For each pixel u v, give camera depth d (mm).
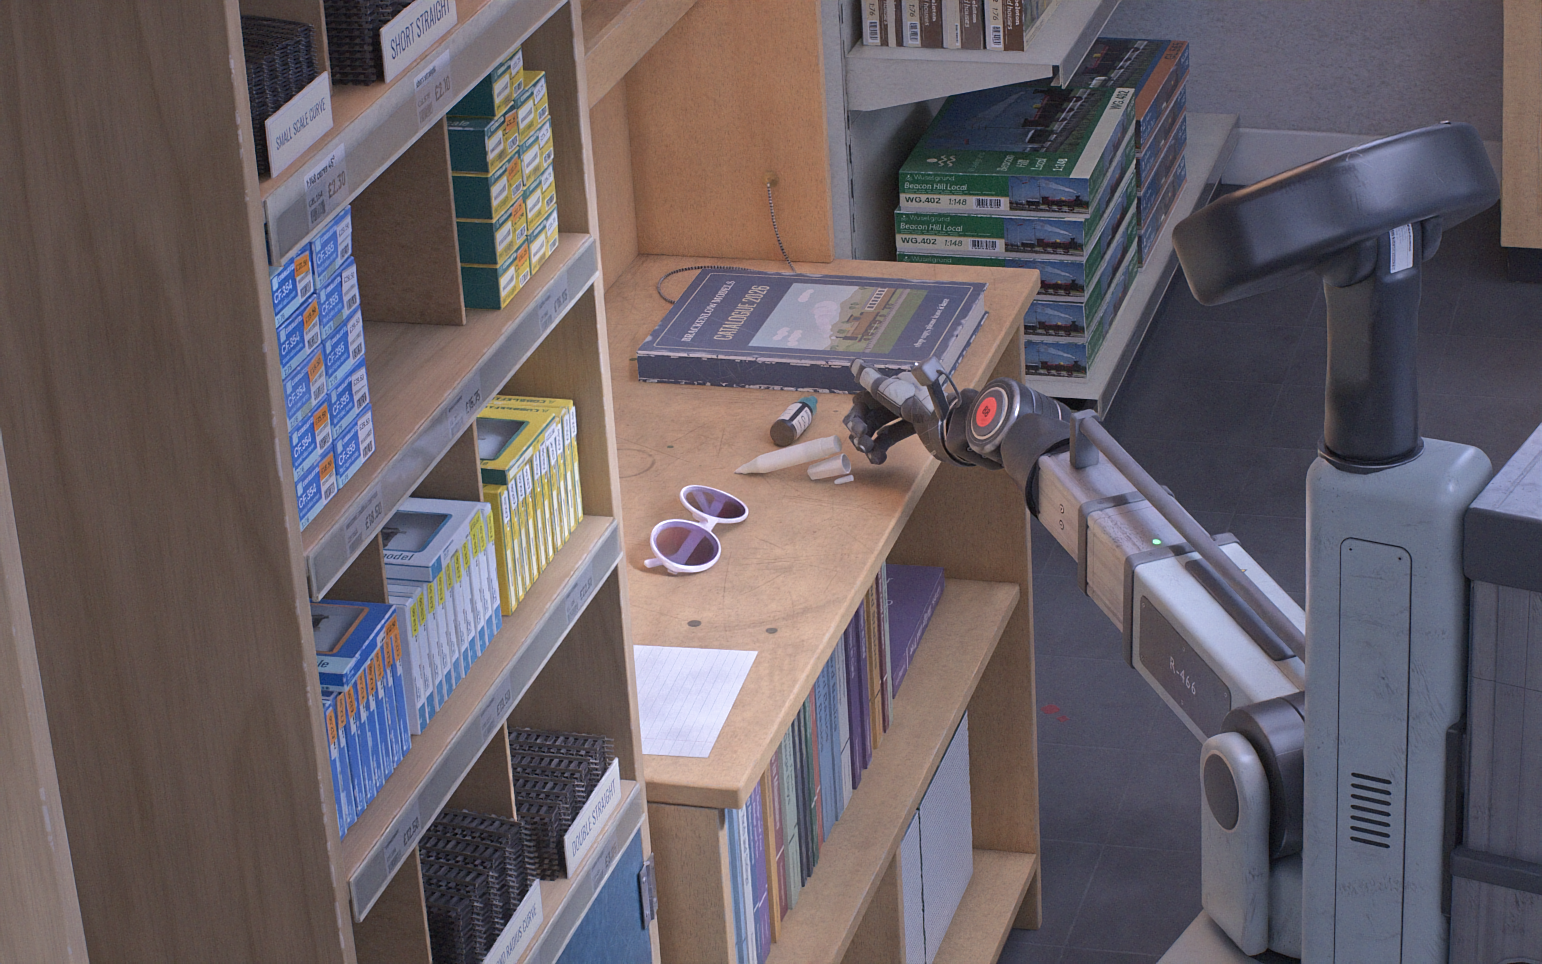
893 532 3173
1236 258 2173
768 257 3763
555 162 2544
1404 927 2363
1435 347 5438
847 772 3425
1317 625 2309
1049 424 2994
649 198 3774
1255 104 6065
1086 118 5140
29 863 1821
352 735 2246
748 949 3132
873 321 3511
